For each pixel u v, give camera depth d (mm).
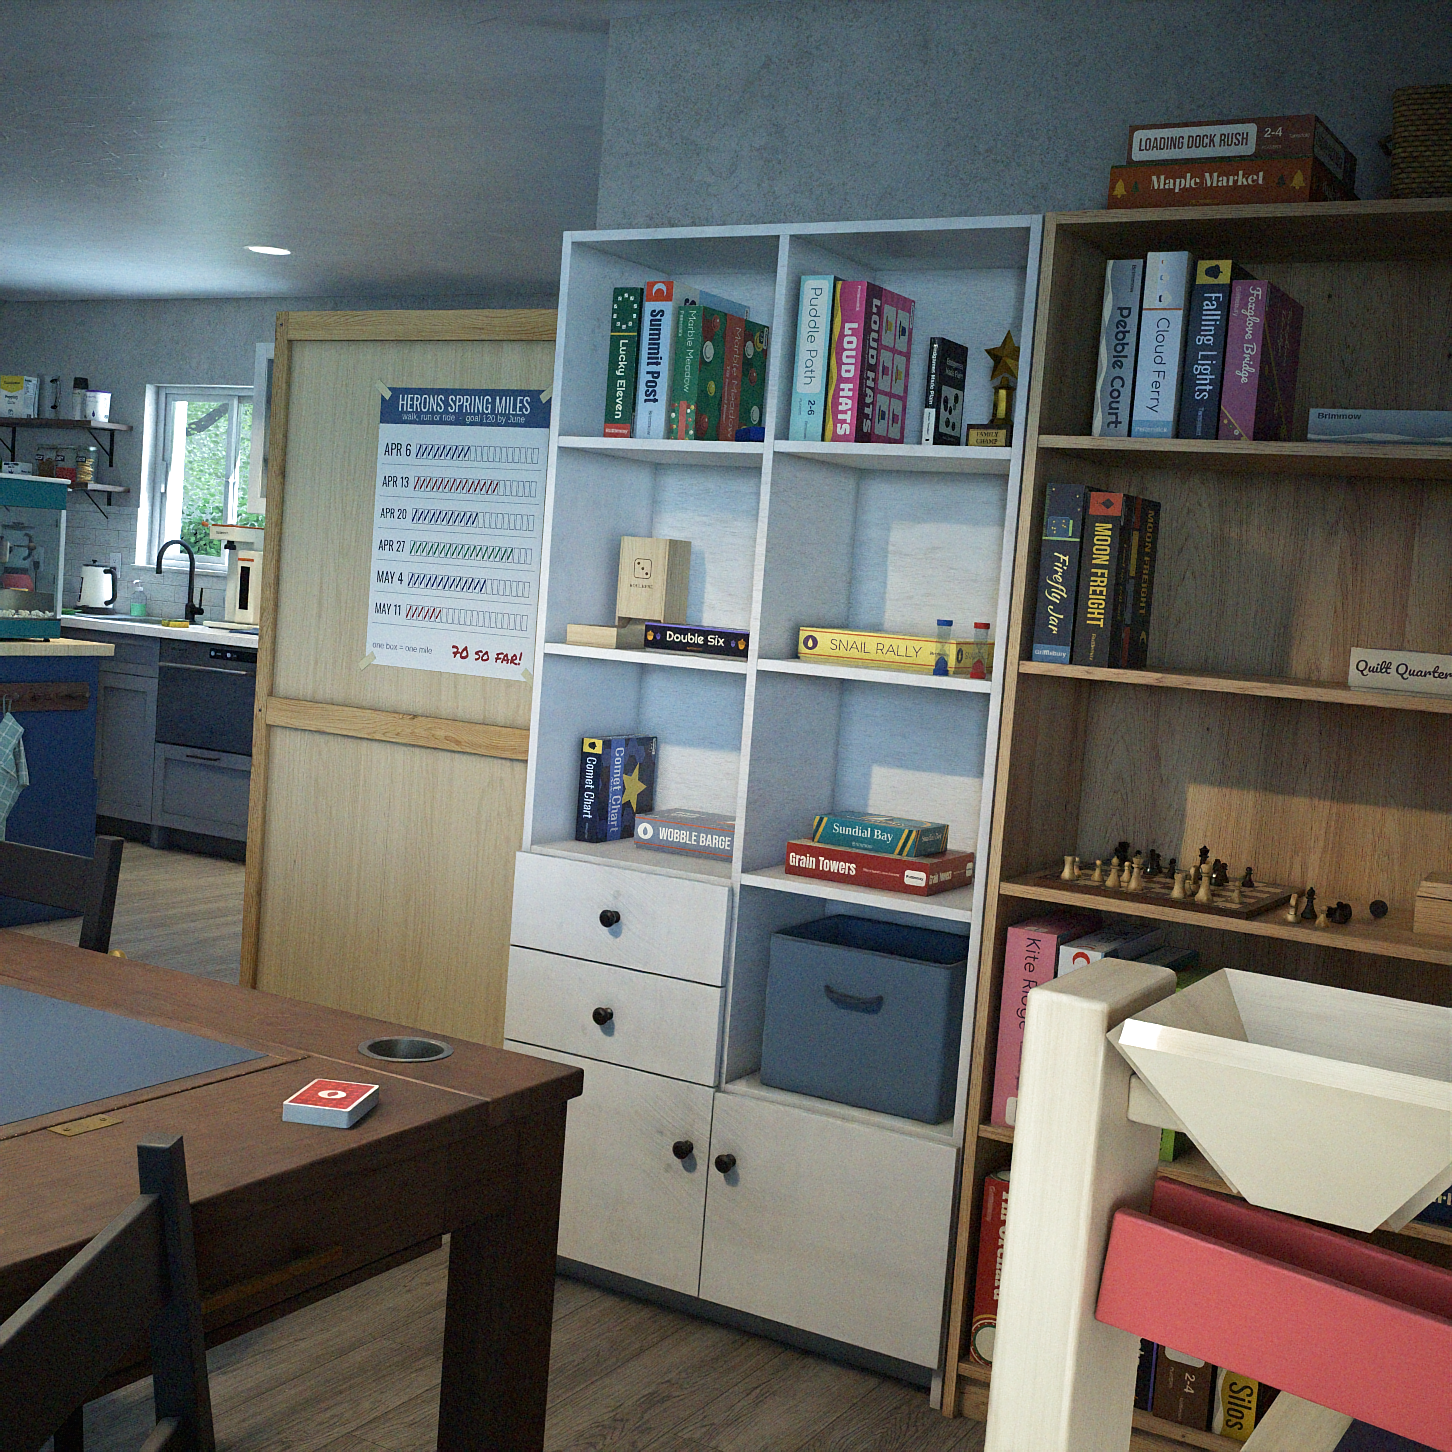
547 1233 1911
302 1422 2694
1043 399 2755
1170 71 3006
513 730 3864
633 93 3528
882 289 2983
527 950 3246
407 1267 3309
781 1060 3058
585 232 3166
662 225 3503
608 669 3420
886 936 3242
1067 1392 374
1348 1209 349
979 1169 2856
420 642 4006
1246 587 2944
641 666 3518
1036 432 2750
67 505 8586
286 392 4169
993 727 2814
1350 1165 341
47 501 5881
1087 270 2861
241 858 7381
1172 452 2676
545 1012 3230
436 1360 2935
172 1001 2065
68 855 2508
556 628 3262
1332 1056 392
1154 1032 350
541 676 3239
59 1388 1060
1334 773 2883
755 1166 3024
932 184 3222
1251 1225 388
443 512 3964
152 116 4670
